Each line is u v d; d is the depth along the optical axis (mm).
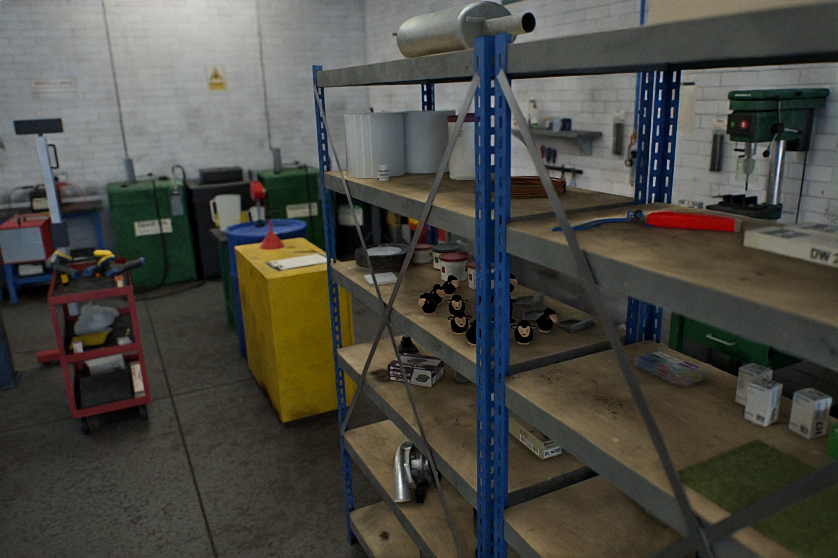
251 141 7341
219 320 5486
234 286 4563
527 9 4824
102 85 6544
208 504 2991
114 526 2854
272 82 7284
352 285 2153
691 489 980
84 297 3444
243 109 7217
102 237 6779
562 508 1485
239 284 4209
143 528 2835
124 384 3893
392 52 7044
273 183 6806
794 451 1069
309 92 7497
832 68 2906
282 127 7458
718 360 3743
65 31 6287
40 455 3455
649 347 1518
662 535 1382
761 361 2804
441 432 1838
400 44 1862
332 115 7685
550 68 1064
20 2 6068
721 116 3471
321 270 3509
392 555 2419
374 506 2712
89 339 3778
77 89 6453
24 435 3671
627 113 4085
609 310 4529
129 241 6314
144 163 6899
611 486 1560
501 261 1318
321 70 2189
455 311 1758
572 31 4421
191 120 7003
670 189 1438
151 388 4226
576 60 1005
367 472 2329
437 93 6277
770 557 832
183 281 6643
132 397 3807
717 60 1275
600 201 1499
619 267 991
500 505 1453
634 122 3968
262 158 7443
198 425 3725
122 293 3525
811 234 1002
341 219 7568
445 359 1597
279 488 3098
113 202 6165
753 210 2871
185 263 6604
